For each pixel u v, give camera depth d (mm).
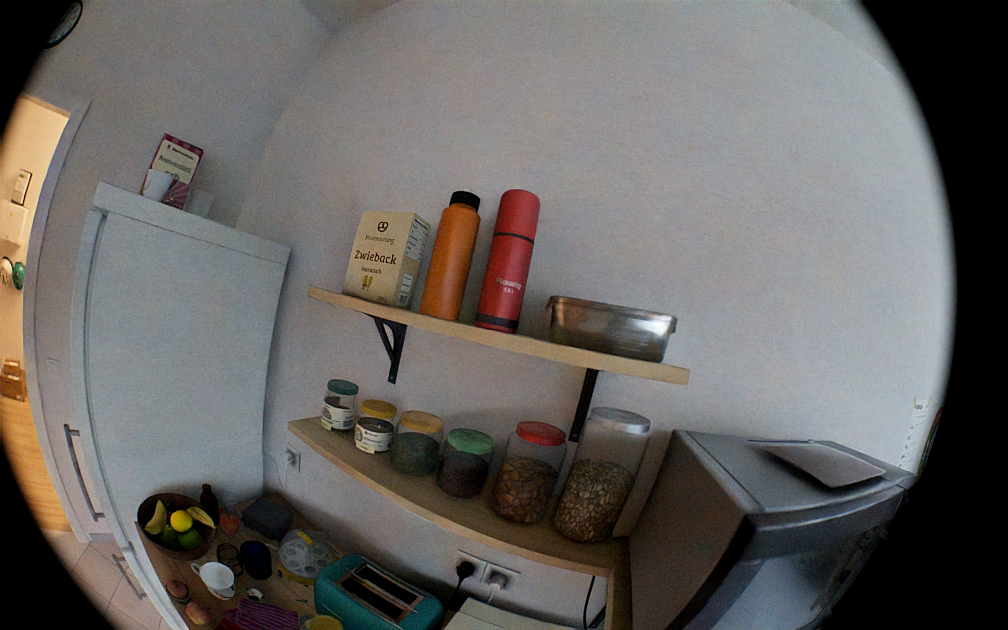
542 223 596
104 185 282
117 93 410
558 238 577
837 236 294
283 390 840
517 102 673
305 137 1071
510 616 378
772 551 81
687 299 457
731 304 416
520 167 638
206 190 1020
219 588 273
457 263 515
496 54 737
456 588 475
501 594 462
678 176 491
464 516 379
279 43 1073
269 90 1153
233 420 694
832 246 302
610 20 603
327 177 924
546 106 638
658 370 299
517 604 440
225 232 636
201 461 567
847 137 247
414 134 791
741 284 411
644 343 349
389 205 772
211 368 631
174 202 663
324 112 1054
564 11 673
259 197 1147
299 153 1059
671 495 300
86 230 259
